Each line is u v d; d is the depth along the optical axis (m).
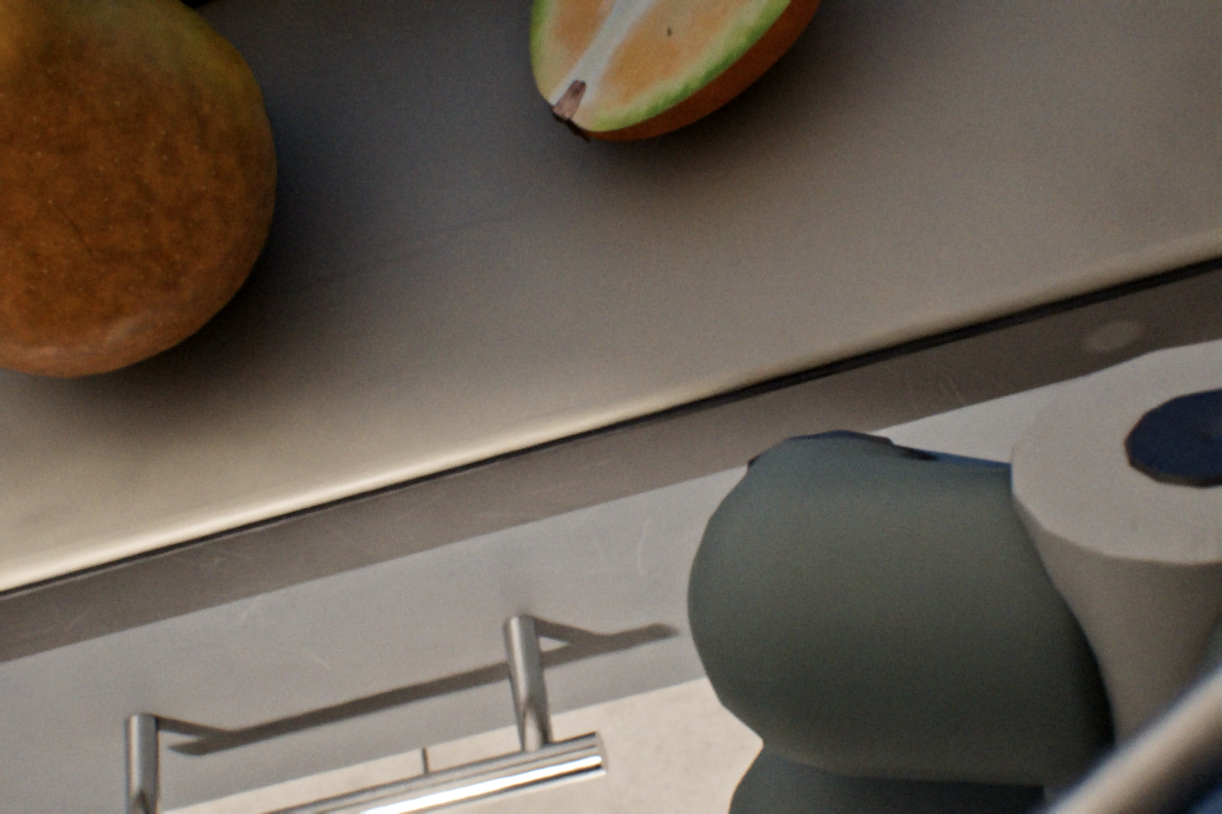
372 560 0.330
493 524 0.326
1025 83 0.310
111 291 0.287
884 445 0.120
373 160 0.341
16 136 0.274
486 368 0.312
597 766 0.377
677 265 0.312
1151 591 0.097
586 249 0.318
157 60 0.288
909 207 0.305
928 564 0.107
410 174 0.337
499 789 0.380
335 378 0.319
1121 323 0.298
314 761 0.461
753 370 0.298
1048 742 0.106
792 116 0.320
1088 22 0.312
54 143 0.276
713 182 0.318
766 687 0.113
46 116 0.275
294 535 0.316
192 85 0.291
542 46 0.313
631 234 0.317
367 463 0.309
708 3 0.302
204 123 0.291
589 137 0.330
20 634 0.333
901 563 0.108
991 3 0.320
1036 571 0.104
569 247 0.319
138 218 0.285
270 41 0.362
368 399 0.315
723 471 0.322
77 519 0.320
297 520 0.311
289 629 0.382
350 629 0.388
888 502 0.111
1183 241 0.288
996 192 0.302
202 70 0.295
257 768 0.458
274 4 0.367
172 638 0.376
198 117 0.290
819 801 0.135
